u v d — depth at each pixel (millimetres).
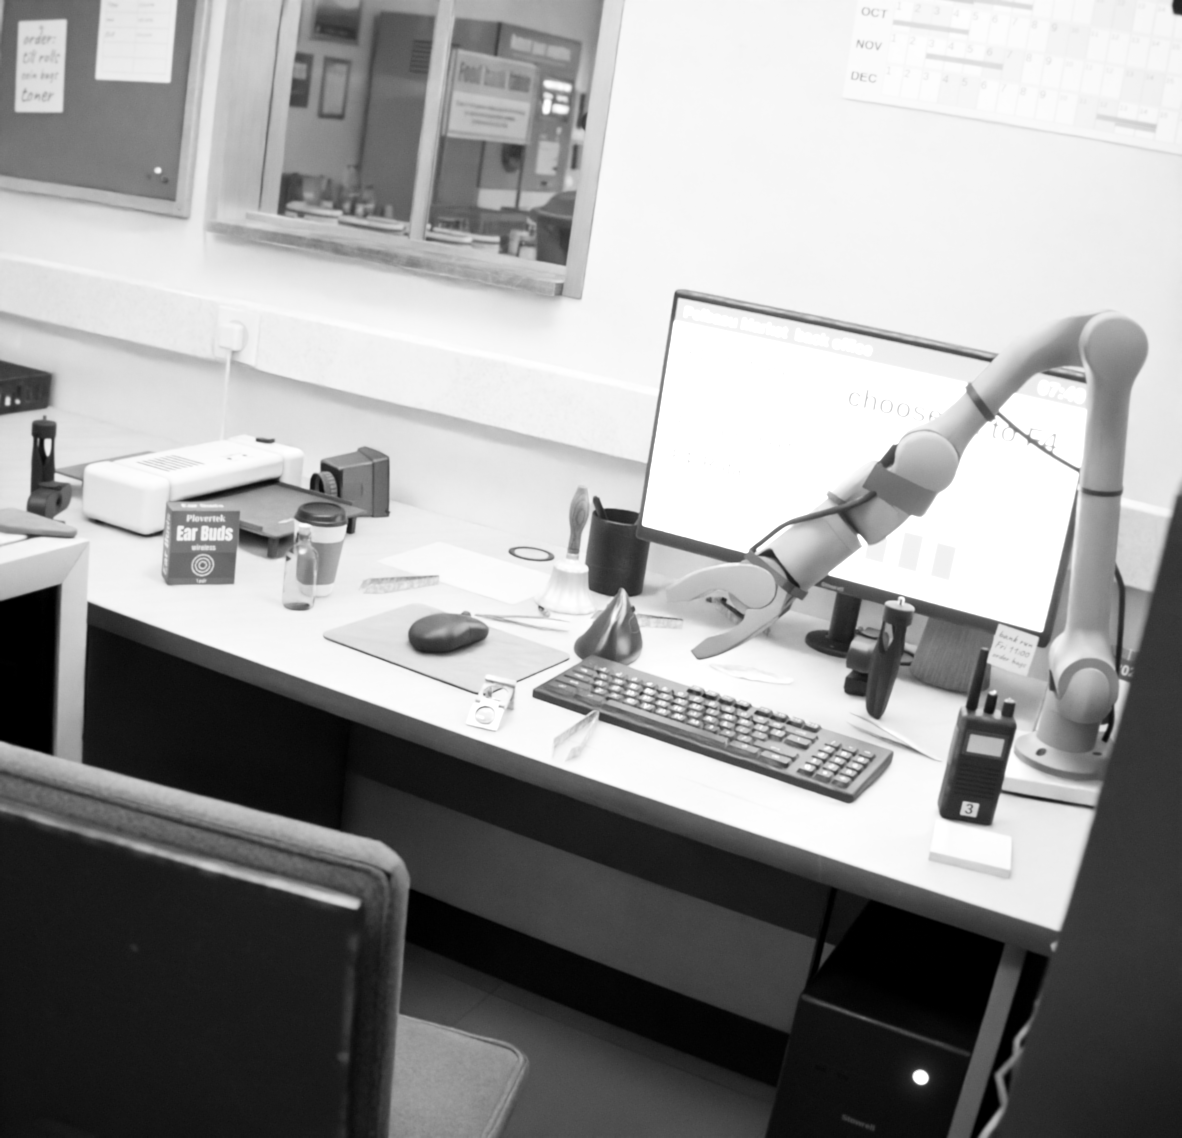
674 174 2027
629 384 2095
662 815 1420
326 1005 918
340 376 2282
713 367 1850
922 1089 1485
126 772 1897
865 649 1739
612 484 2162
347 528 2119
